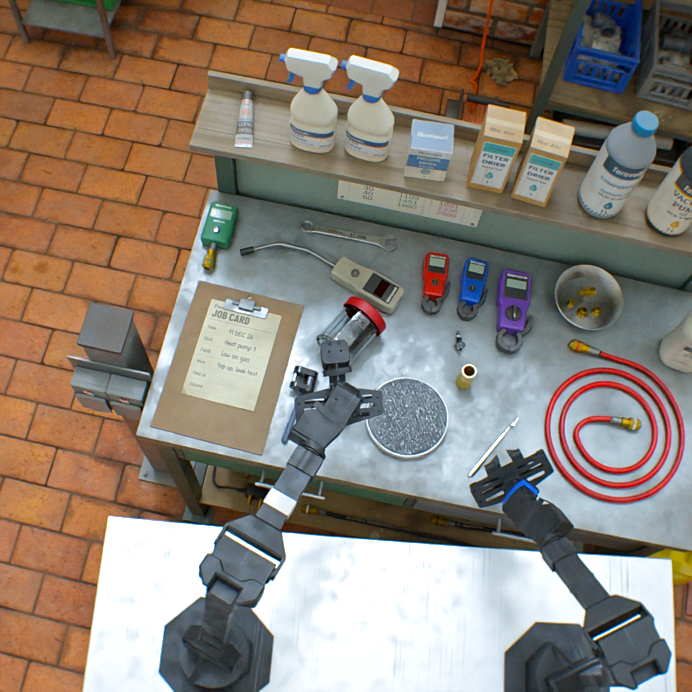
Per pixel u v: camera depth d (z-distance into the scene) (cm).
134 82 305.2
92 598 240.0
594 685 137.6
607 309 187.1
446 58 317.8
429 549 170.0
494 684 161.3
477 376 179.8
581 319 185.7
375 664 161.3
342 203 189.9
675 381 182.3
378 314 173.7
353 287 182.4
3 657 232.2
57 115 298.0
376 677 160.5
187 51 311.5
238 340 178.8
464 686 160.8
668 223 155.7
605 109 277.1
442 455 173.1
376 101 147.1
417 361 180.1
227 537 127.6
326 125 153.3
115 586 163.3
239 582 123.6
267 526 129.1
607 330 185.6
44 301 272.0
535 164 150.1
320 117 151.4
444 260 185.6
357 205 189.4
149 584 164.0
